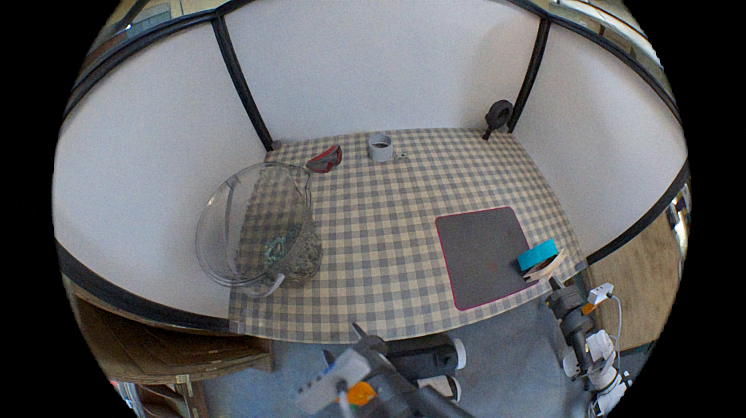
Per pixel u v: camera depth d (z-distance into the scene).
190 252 0.356
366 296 0.486
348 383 0.128
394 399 0.138
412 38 0.542
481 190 0.670
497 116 0.748
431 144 0.833
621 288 0.335
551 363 0.635
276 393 0.732
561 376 0.513
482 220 0.594
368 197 0.678
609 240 0.316
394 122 0.870
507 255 0.512
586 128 0.391
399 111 0.820
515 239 0.540
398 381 0.171
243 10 0.346
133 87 0.134
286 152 0.859
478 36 0.507
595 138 0.357
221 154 0.529
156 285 0.214
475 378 0.754
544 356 0.697
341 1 0.409
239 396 0.652
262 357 0.789
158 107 0.235
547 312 0.901
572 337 0.173
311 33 0.495
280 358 0.899
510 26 0.434
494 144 0.831
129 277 0.142
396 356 0.792
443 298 0.466
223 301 0.438
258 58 0.527
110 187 0.121
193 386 0.500
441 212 0.626
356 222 0.623
